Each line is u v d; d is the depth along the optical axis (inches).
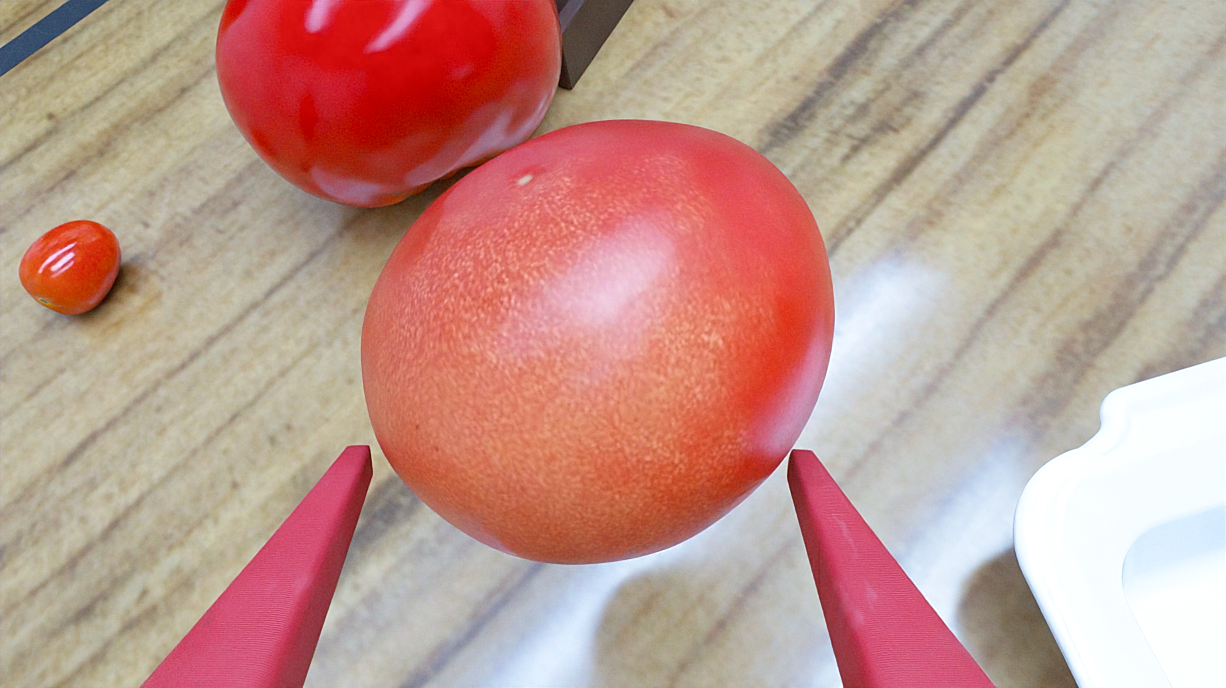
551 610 10.85
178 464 12.31
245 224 14.08
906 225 12.70
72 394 13.02
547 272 5.07
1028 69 13.69
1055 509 9.12
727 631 10.50
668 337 5.01
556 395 5.00
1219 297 11.67
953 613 10.31
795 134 13.64
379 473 11.91
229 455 12.29
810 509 5.93
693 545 11.00
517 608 10.90
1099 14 14.01
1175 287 11.81
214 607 4.98
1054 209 12.54
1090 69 13.56
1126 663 8.46
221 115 15.20
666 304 5.03
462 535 11.40
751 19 14.80
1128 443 9.38
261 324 13.19
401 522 11.57
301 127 11.10
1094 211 12.45
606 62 14.74
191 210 14.33
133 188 14.68
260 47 10.86
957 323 11.93
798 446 11.42
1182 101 13.11
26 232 14.52
